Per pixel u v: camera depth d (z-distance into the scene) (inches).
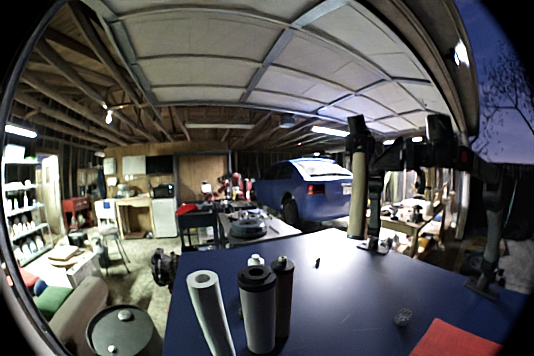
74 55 27.00
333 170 293.92
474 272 27.49
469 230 72.70
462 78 25.47
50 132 57.80
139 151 123.48
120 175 117.39
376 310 14.14
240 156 336.01
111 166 108.37
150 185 129.82
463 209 67.08
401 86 49.64
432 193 56.41
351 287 19.97
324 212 108.19
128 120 102.16
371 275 21.77
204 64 46.55
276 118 247.80
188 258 30.30
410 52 22.29
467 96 33.40
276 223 54.67
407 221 49.30
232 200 105.41
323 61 46.60
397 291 16.18
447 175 109.75
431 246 63.20
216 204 94.55
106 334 11.26
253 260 22.16
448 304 9.12
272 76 59.06
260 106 87.23
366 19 19.16
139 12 15.45
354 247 33.13
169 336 11.20
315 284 22.15
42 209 65.10
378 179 26.40
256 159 346.08
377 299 16.02
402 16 13.97
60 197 77.70
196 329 13.19
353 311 15.13
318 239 40.02
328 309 16.43
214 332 8.97
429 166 10.50
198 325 13.86
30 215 34.99
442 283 13.28
